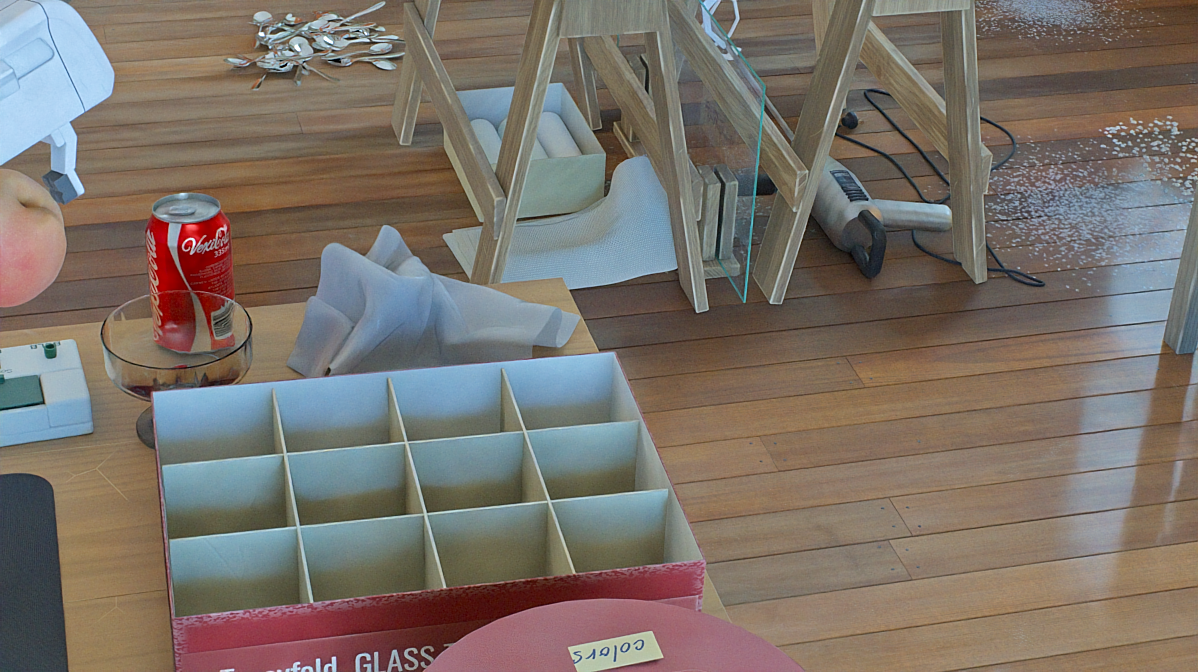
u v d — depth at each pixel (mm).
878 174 3481
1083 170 3524
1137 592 2576
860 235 3218
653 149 3139
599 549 1375
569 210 3322
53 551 1402
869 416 2875
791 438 2823
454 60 3787
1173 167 3547
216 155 3439
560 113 3524
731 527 2651
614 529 1369
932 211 3263
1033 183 3477
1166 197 3454
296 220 3268
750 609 2516
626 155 3501
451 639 1281
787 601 2532
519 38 3880
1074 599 2559
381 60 3748
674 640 1124
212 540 1302
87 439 1515
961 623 2511
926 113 3249
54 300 3040
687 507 2683
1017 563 2614
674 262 3143
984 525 2677
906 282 3186
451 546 1346
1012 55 3907
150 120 3535
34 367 1533
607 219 3179
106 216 3253
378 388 1463
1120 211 3407
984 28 4007
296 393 1450
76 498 1456
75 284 3080
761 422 2852
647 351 2991
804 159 3027
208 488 1377
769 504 2695
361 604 1252
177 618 1227
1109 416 2900
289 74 3709
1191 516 2713
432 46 3310
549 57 2802
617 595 1293
